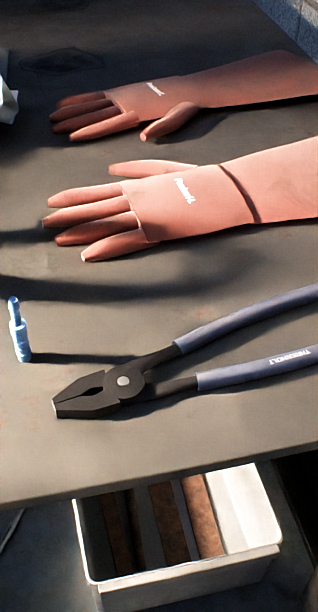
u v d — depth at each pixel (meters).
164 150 0.670
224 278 0.529
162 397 0.442
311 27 1.032
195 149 0.672
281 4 1.129
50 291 0.516
